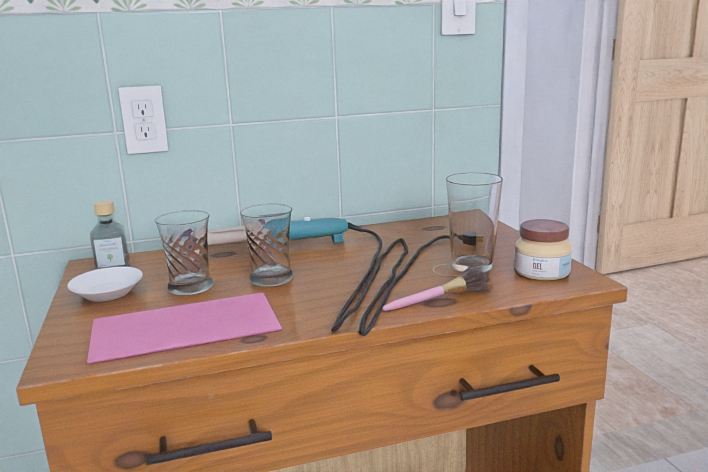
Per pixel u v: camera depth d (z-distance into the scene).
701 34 2.825
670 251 3.126
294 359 0.814
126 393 0.762
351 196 1.253
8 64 1.021
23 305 1.133
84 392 0.735
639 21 2.703
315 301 0.914
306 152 1.202
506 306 0.874
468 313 0.857
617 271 3.053
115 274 1.005
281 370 0.813
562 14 2.824
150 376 0.752
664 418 1.914
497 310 0.868
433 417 0.904
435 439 1.468
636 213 3.008
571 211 2.921
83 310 0.913
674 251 3.135
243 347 0.785
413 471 1.476
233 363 0.778
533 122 3.151
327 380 0.837
